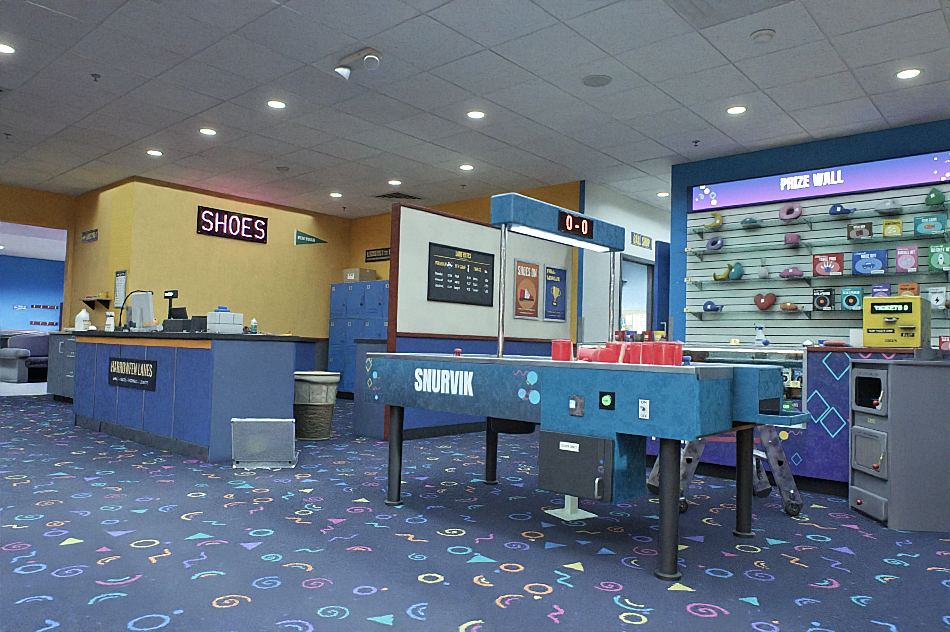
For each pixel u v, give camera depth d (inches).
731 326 263.00
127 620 79.05
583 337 311.62
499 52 181.02
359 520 126.62
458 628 79.46
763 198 256.22
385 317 373.78
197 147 279.13
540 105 219.69
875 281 230.89
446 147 269.20
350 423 278.93
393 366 136.19
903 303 156.53
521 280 285.27
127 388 216.42
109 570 95.75
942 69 183.76
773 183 254.04
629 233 345.82
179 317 203.49
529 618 82.99
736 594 93.31
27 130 262.53
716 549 114.46
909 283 217.40
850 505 146.56
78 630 76.00
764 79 193.83
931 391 131.79
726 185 266.00
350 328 394.05
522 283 285.79
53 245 642.90
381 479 165.51
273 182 337.14
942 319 217.70
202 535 114.08
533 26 165.87
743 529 122.58
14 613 80.12
